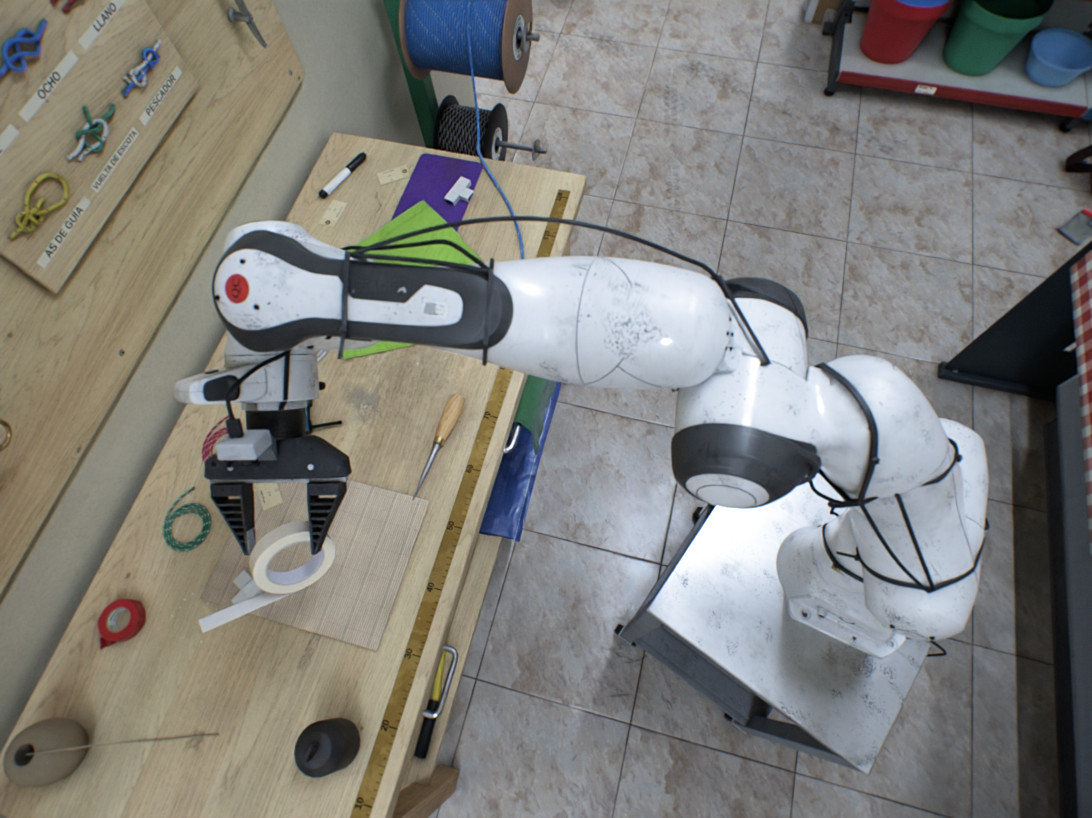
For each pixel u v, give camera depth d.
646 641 1.523
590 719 1.655
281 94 1.182
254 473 0.635
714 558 1.023
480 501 1.021
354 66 1.433
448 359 1.129
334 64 1.357
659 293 0.468
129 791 0.872
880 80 2.388
